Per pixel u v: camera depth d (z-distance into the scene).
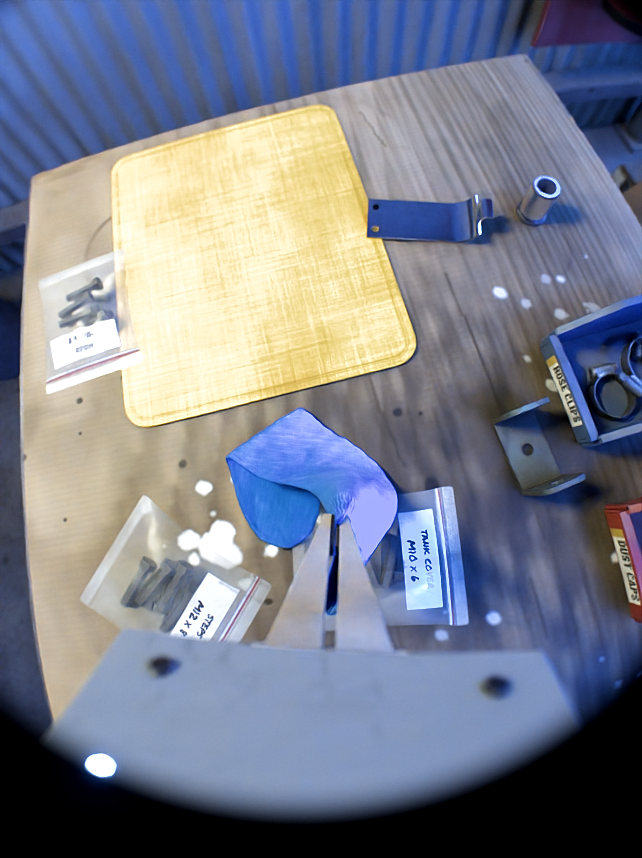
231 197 0.479
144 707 0.087
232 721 0.085
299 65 1.081
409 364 0.396
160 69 0.985
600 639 0.300
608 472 0.345
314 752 0.077
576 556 0.326
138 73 0.976
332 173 0.476
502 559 0.333
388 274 0.426
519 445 0.358
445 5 0.970
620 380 0.350
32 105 0.973
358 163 0.481
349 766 0.073
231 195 0.480
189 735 0.080
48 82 0.930
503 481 0.353
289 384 0.398
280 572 0.348
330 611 0.244
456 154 0.473
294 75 1.103
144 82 1.004
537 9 1.006
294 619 0.143
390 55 1.088
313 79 1.116
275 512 0.356
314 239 0.449
